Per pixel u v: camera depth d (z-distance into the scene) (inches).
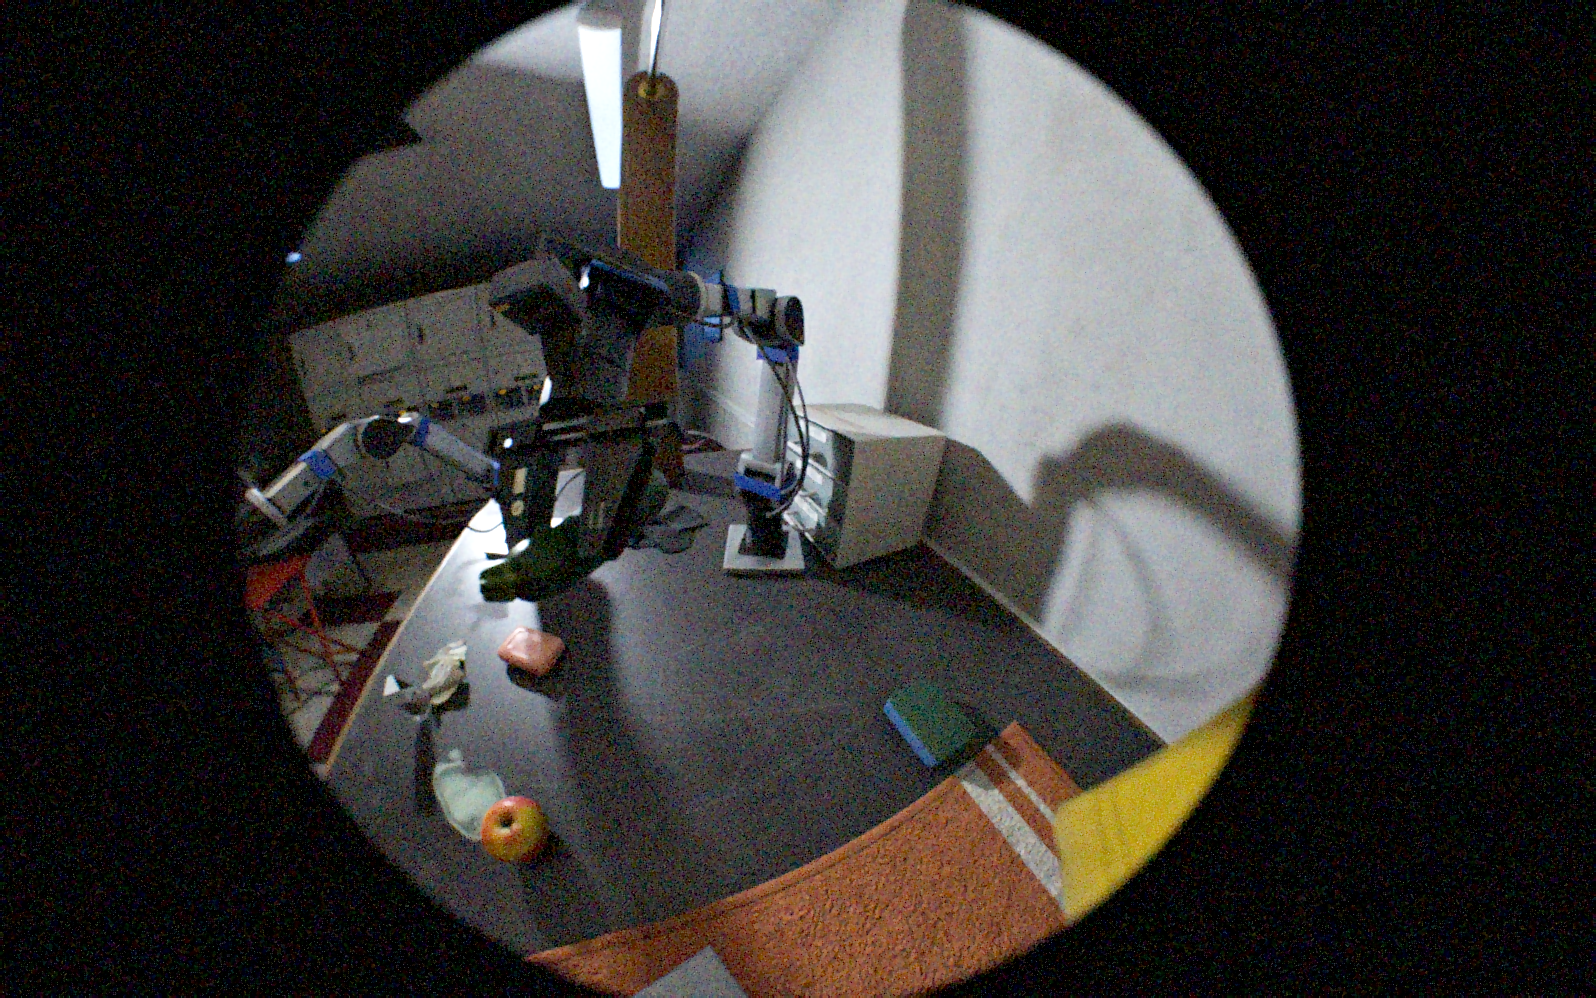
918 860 6.87
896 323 25.17
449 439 15.27
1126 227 8.03
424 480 86.84
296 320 59.02
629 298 8.00
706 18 16.47
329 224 27.86
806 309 38.63
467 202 45.95
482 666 12.98
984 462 19.96
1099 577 12.91
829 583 21.27
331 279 49.23
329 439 8.18
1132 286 8.89
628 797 8.99
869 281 26.86
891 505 21.46
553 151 38.34
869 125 19.74
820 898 6.09
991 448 19.24
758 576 21.85
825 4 14.48
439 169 31.00
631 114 17.41
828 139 25.24
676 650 15.99
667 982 3.55
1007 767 9.33
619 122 32.71
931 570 22.27
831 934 5.02
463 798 7.12
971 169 14.02
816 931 5.14
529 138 32.51
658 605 18.93
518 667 13.06
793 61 23.77
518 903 4.64
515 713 11.18
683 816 8.63
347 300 69.77
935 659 15.28
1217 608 7.08
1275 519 4.99
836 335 33.86
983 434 19.66
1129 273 8.79
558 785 8.82
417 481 85.66
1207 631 7.37
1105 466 12.29
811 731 12.13
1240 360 5.56
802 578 21.73
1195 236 5.55
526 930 3.98
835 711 13.00
